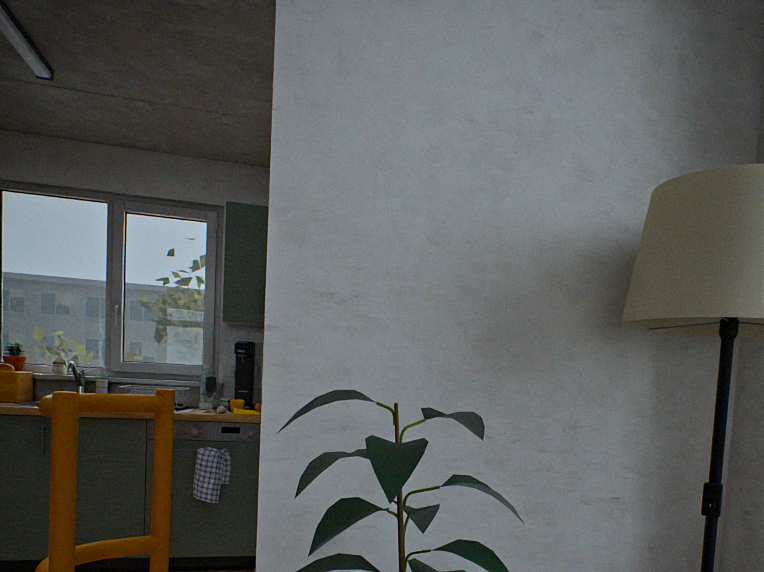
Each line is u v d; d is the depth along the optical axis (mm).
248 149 3768
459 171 1247
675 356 1415
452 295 1265
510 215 1283
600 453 1385
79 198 3873
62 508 2195
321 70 1162
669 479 1438
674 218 1059
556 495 1365
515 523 1344
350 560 1046
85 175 3816
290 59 1146
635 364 1390
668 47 1347
